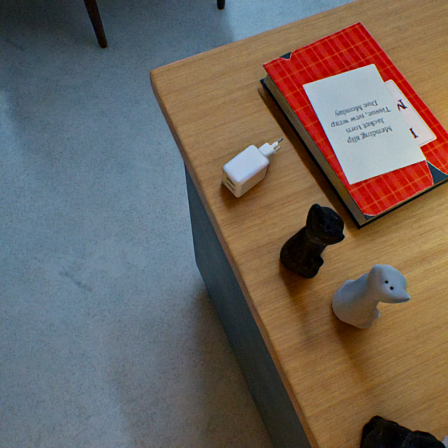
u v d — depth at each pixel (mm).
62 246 1433
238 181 487
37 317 1361
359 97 532
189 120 556
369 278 394
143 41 1694
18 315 1362
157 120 1587
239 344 1013
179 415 1281
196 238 1030
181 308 1377
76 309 1371
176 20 1729
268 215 518
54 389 1297
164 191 1500
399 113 526
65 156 1535
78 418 1273
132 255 1428
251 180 501
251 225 513
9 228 1449
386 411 453
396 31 605
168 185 1508
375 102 530
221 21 1731
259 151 500
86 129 1570
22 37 1690
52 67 1650
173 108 561
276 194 526
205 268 1100
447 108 568
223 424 1275
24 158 1530
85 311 1369
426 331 479
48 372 1311
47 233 1446
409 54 594
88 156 1537
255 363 859
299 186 530
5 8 1732
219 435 1266
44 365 1317
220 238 533
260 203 522
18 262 1414
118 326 1357
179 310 1375
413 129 521
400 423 449
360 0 621
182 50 1684
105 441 1256
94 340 1342
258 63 585
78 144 1551
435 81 581
